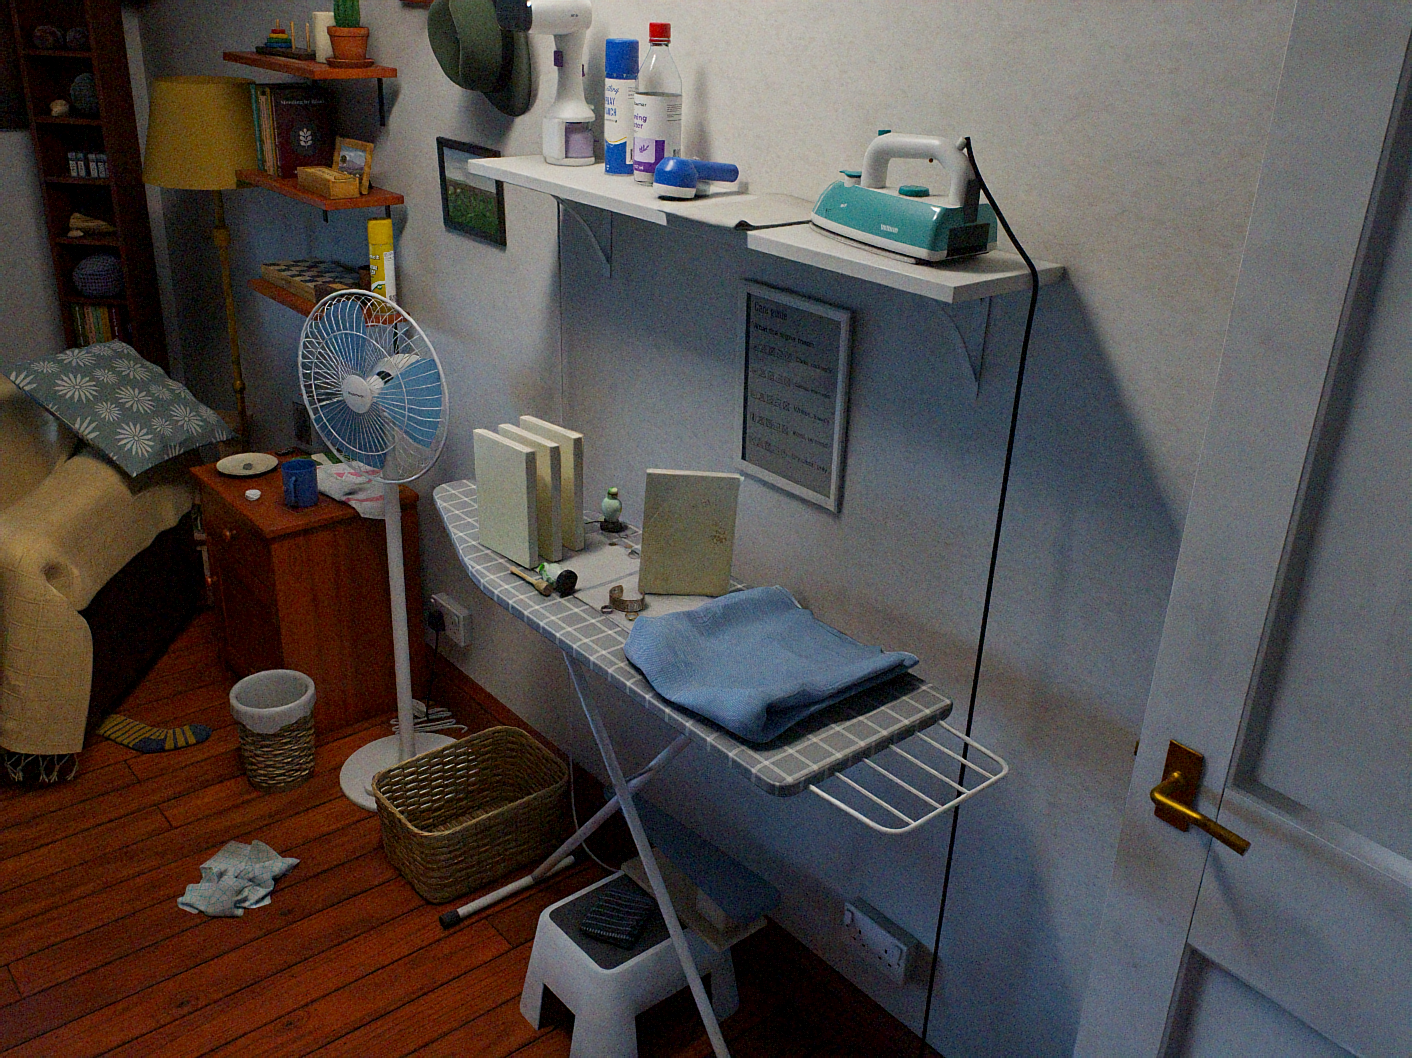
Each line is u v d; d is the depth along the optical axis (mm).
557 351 2563
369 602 3179
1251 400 1280
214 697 3366
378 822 2910
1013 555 1789
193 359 4294
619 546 2248
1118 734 1723
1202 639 1387
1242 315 1267
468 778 2918
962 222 1563
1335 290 1190
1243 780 1397
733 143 2029
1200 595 1376
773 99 1938
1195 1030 1532
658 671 1797
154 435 3248
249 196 3593
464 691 3234
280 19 3175
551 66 2353
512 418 2763
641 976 2237
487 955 2537
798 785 1632
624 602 2014
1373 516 1224
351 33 2677
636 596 2073
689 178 1921
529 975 2366
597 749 2818
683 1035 2369
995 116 1642
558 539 2163
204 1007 2390
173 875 2717
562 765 2806
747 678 1811
